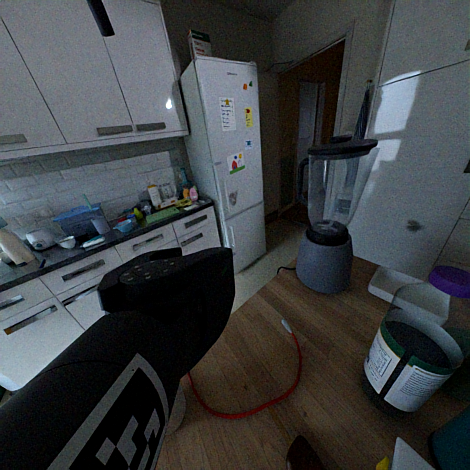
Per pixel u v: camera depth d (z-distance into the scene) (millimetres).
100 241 1104
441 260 1129
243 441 276
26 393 53
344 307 447
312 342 387
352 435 263
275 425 286
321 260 448
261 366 363
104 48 1022
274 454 260
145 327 84
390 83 1056
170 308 105
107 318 85
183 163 1808
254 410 297
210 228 1608
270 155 2472
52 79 932
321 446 259
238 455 265
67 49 936
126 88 1135
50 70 920
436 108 934
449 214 1029
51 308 996
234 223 1662
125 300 109
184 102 1404
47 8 861
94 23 971
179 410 293
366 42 1424
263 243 2073
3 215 1138
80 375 57
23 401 50
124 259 1199
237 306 1580
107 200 1477
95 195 1418
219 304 156
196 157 1597
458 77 847
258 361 372
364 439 258
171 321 106
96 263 1077
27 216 1186
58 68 935
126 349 71
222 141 1327
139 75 1159
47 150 992
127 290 105
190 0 1462
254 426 289
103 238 1120
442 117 928
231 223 1636
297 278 561
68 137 1030
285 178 3050
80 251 1042
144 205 1573
